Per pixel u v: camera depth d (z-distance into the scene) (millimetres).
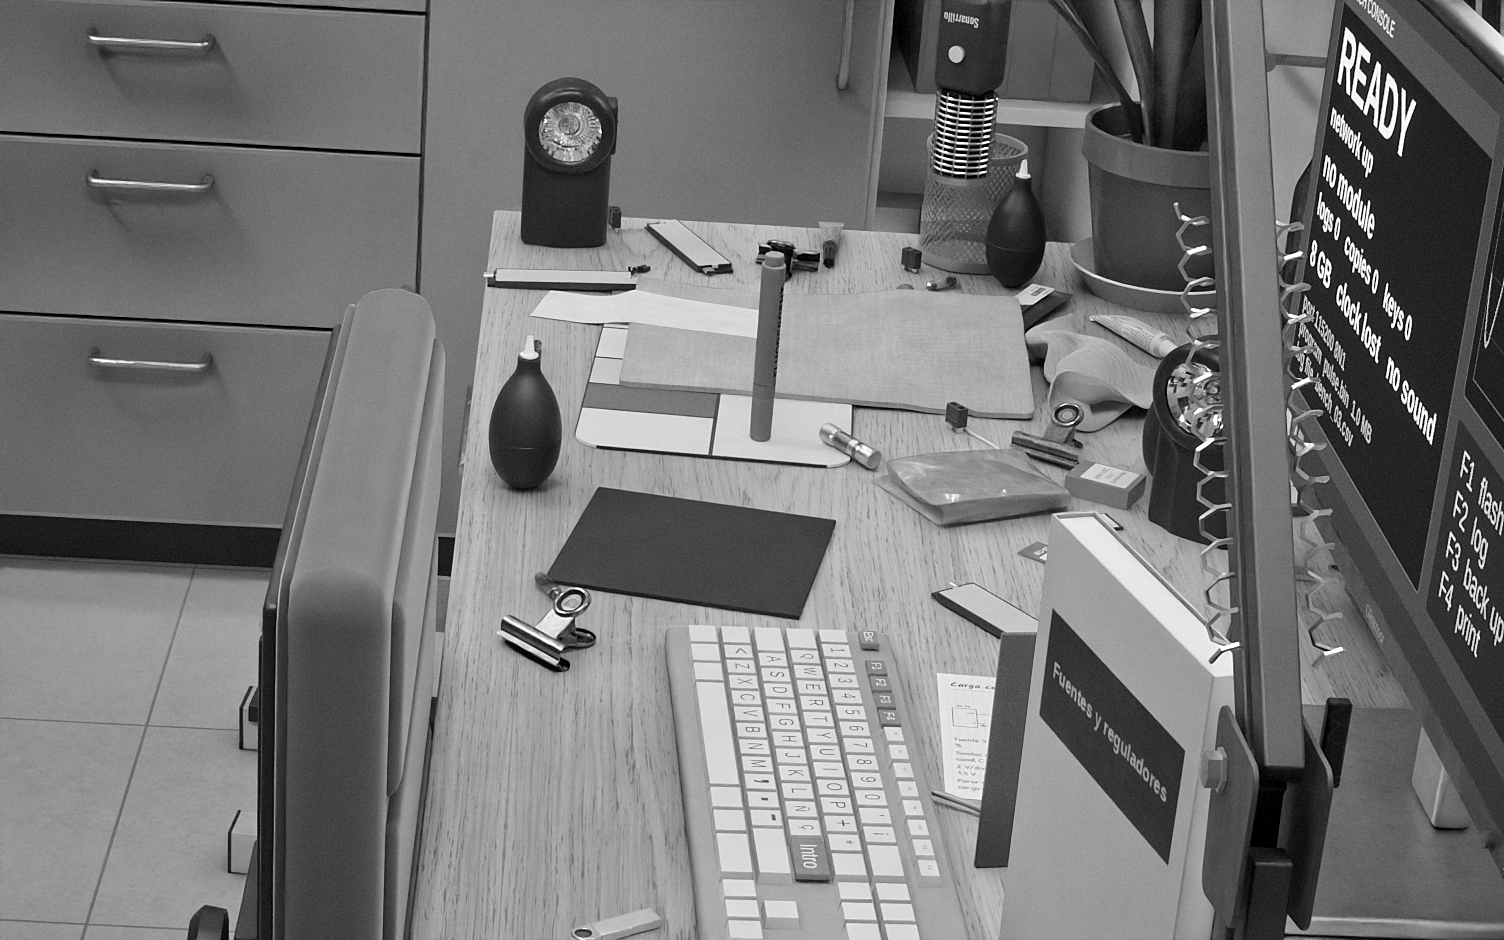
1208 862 718
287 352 3352
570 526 1880
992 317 2235
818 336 2209
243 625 3381
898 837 1514
